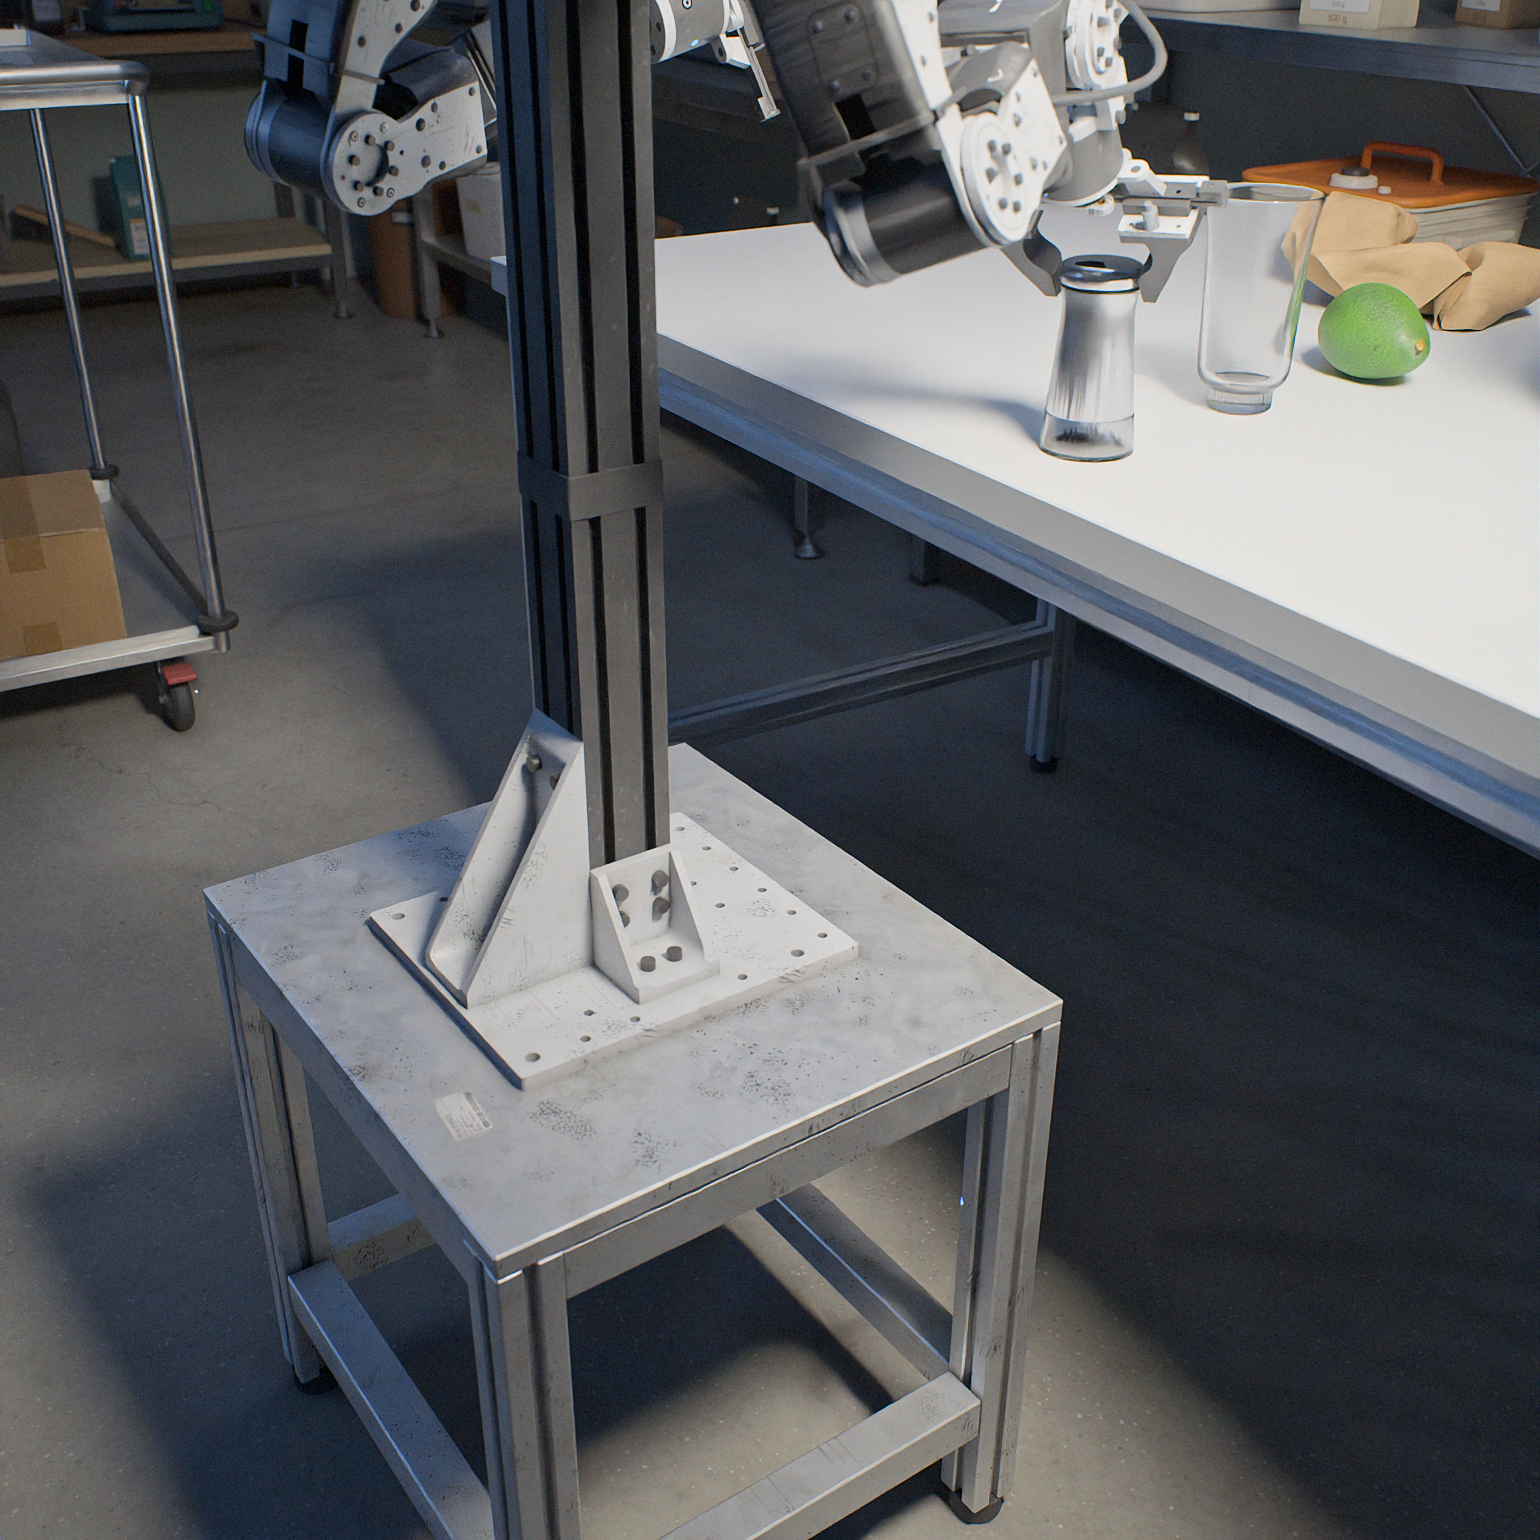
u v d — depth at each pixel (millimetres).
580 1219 915
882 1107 1031
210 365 4324
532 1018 1057
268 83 989
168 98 4808
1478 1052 1824
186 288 5038
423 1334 1469
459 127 1026
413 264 4695
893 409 1237
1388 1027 1863
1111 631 1053
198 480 2303
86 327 4676
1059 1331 1474
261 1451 1360
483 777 2369
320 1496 1322
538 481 987
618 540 994
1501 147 2345
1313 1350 1456
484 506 3375
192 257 4523
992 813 2283
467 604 2925
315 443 3741
